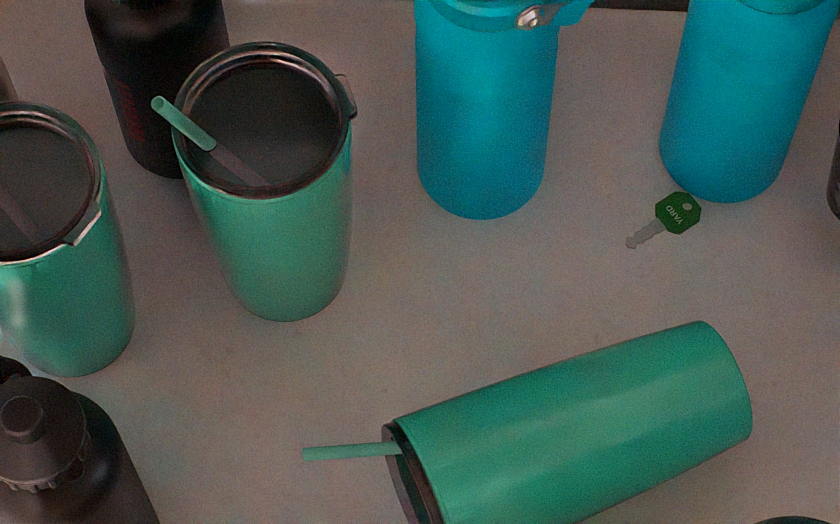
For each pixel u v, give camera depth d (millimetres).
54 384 893
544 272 1136
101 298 1017
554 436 1003
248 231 985
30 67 1187
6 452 876
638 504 1078
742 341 1119
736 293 1132
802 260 1142
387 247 1141
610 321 1123
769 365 1114
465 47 970
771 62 1001
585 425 1007
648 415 1016
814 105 1185
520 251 1141
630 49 1200
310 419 1095
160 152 1124
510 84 1001
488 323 1122
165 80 1046
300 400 1100
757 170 1119
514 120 1040
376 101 1181
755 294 1132
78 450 882
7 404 869
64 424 883
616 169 1165
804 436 1096
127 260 1049
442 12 956
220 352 1111
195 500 1074
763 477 1085
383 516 1072
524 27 946
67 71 1186
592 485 1011
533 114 1048
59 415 884
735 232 1148
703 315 1126
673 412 1020
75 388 1100
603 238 1145
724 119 1063
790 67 1012
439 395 1103
